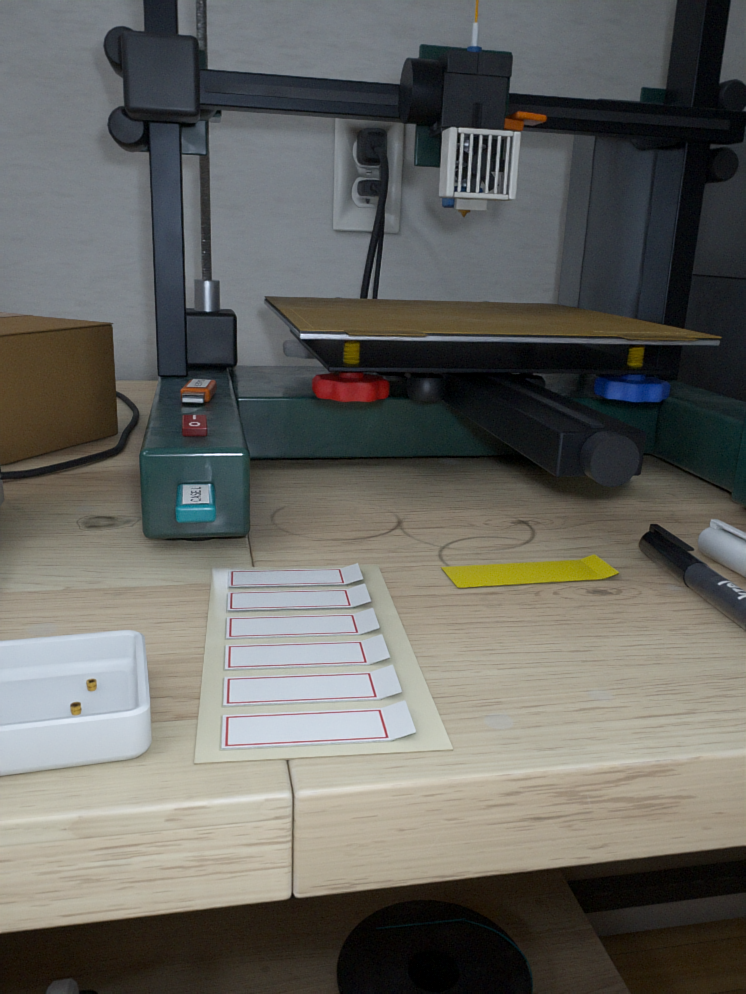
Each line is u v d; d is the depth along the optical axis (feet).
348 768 0.791
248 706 0.885
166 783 0.759
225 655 0.991
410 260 2.936
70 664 0.917
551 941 3.306
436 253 2.947
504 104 1.681
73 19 2.528
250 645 1.014
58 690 0.880
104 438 2.020
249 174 2.751
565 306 2.166
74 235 2.701
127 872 0.742
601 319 1.806
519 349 1.842
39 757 0.758
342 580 1.216
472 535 1.443
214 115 1.899
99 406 1.983
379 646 1.012
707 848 0.872
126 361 2.847
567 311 1.991
